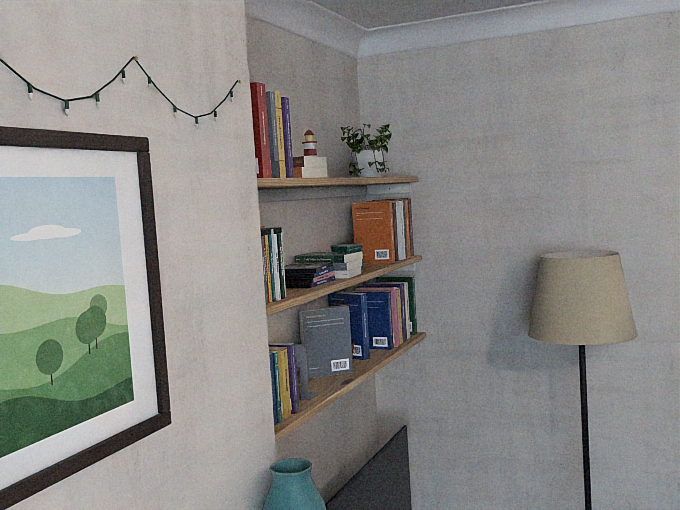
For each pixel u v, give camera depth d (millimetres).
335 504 2165
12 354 951
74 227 1055
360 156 2735
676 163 2593
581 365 2567
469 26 2805
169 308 1274
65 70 1066
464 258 2929
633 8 2588
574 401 2816
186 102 1334
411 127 2961
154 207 1243
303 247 2538
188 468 1316
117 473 1147
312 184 2062
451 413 3018
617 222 2689
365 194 3029
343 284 2248
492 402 2944
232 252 1465
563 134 2732
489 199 2865
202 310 1365
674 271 2631
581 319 2403
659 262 2647
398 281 2979
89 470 1093
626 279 2697
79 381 1058
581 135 2708
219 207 1425
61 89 1058
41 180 1001
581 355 2564
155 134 1250
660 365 2681
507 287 2873
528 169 2795
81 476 1078
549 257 2655
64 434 1030
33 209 987
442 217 2948
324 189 2659
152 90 1245
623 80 2633
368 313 2739
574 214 2745
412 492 3124
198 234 1358
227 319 1443
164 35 1280
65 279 1037
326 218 2718
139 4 1221
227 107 1460
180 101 1317
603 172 2690
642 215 2653
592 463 2813
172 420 1276
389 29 2888
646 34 2590
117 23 1170
